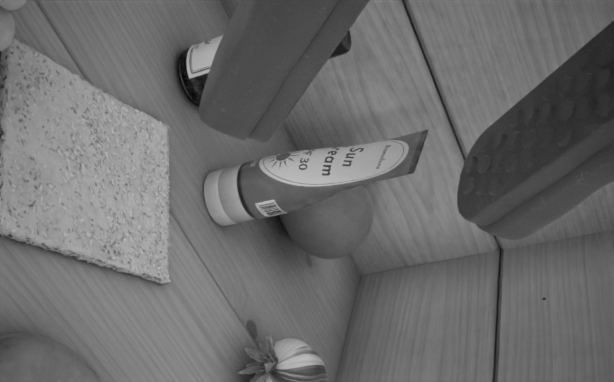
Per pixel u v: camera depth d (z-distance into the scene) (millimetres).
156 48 454
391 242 633
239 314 476
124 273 389
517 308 559
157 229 410
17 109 339
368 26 526
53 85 362
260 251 514
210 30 515
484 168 131
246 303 485
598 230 584
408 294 619
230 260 479
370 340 596
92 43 403
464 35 516
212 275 459
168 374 403
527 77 524
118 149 395
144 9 452
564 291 554
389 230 627
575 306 539
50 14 379
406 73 541
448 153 572
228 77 111
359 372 574
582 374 493
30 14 366
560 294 553
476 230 608
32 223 333
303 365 452
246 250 499
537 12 497
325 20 97
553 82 120
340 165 436
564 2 489
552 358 512
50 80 361
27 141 340
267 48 103
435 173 585
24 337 299
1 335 314
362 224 518
